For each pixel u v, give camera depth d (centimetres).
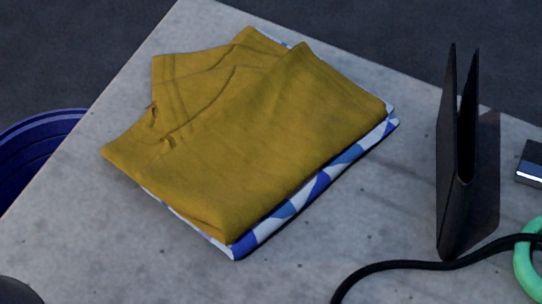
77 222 75.2
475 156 66.5
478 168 77.4
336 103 79.4
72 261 73.3
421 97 81.5
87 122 80.6
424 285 71.7
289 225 74.8
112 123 80.5
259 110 78.8
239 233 71.9
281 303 71.1
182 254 73.5
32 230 74.9
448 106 71.5
